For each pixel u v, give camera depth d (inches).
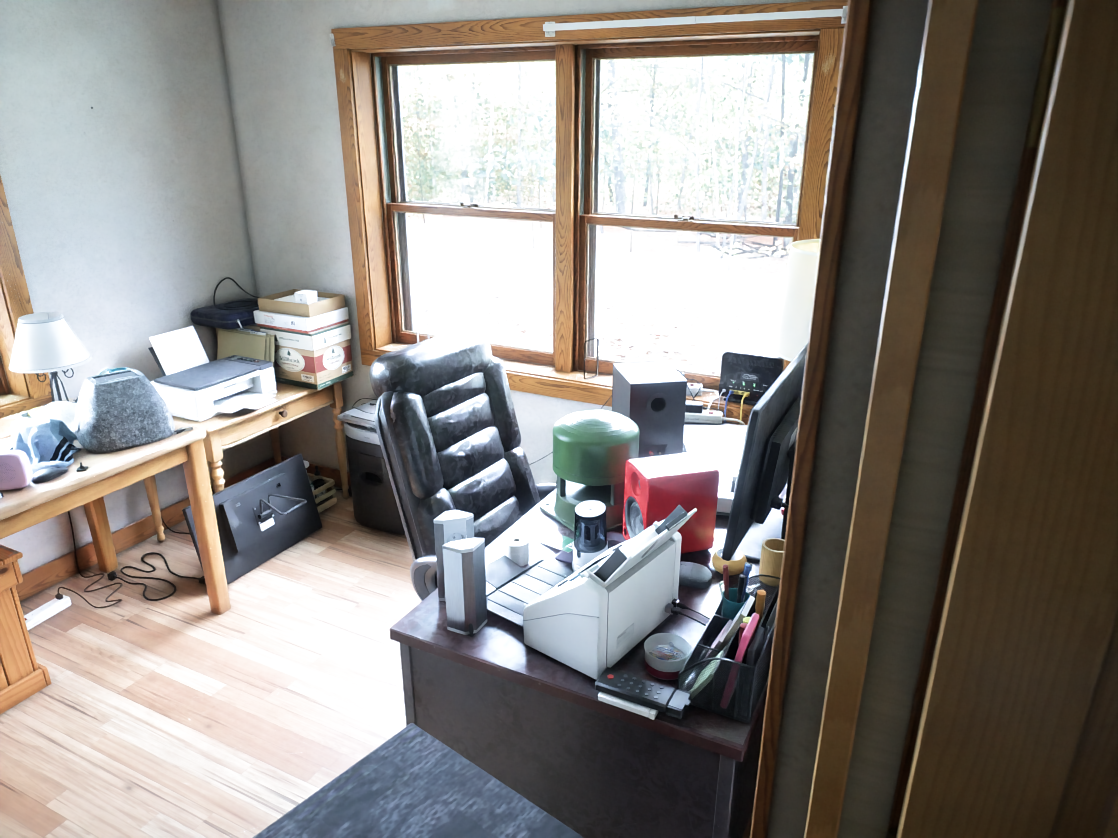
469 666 63.53
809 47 103.22
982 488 24.30
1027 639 25.14
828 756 31.67
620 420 81.70
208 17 134.89
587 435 79.27
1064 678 25.00
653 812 60.36
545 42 112.07
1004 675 25.84
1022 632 25.14
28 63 111.22
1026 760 26.41
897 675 30.57
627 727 58.81
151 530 140.80
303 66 132.02
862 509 27.81
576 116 118.17
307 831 43.07
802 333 86.64
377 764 47.55
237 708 100.25
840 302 27.14
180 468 144.84
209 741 94.94
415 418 88.41
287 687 103.98
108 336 128.35
